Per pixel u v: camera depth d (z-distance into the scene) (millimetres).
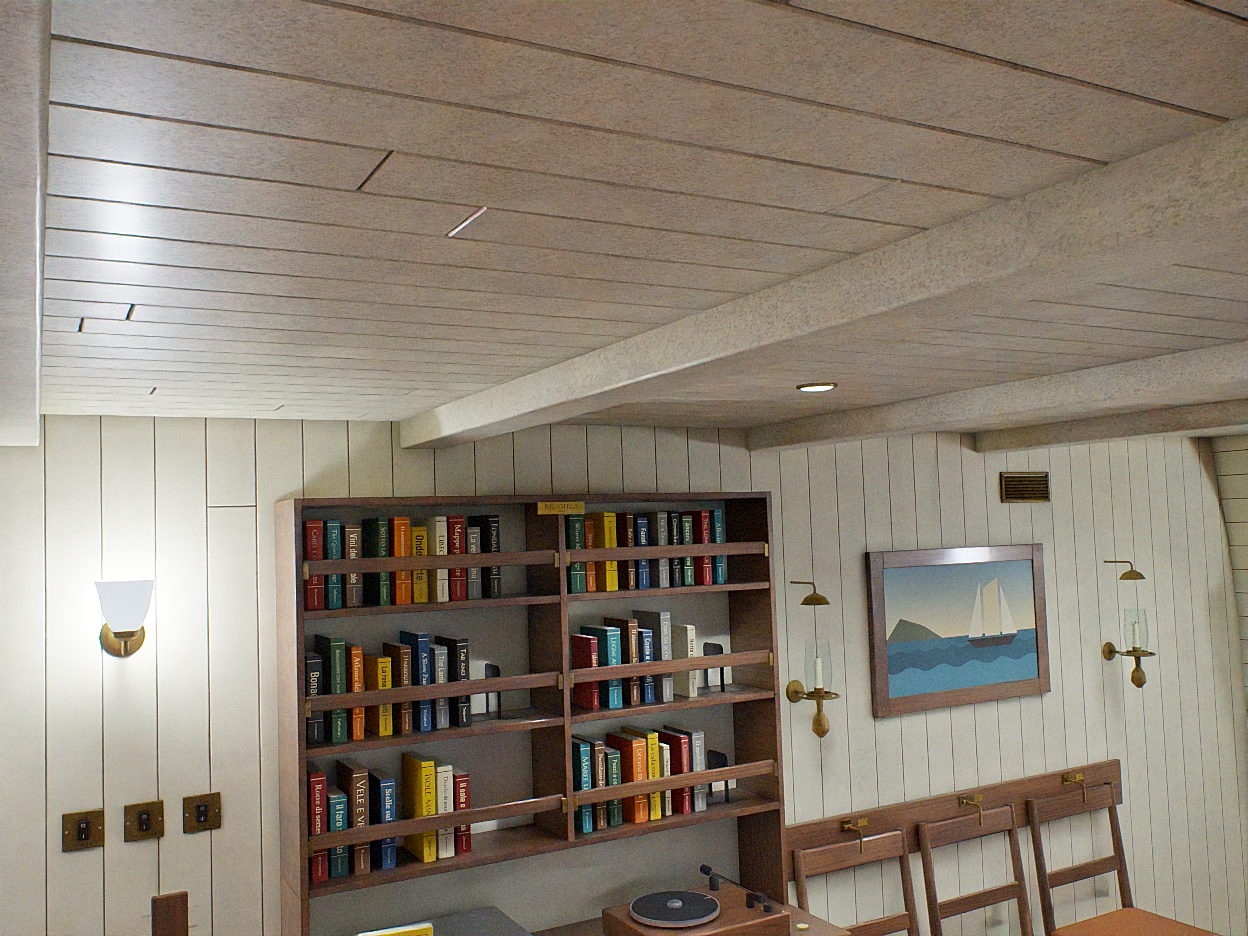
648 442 3053
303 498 2361
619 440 3008
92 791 2321
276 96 716
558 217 1013
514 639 2801
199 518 2462
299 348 1646
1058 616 3824
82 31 618
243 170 856
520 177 895
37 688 2284
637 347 1633
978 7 626
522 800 2580
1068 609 3852
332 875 2395
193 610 2443
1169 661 4106
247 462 2521
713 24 636
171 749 2402
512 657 2795
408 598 2504
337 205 953
